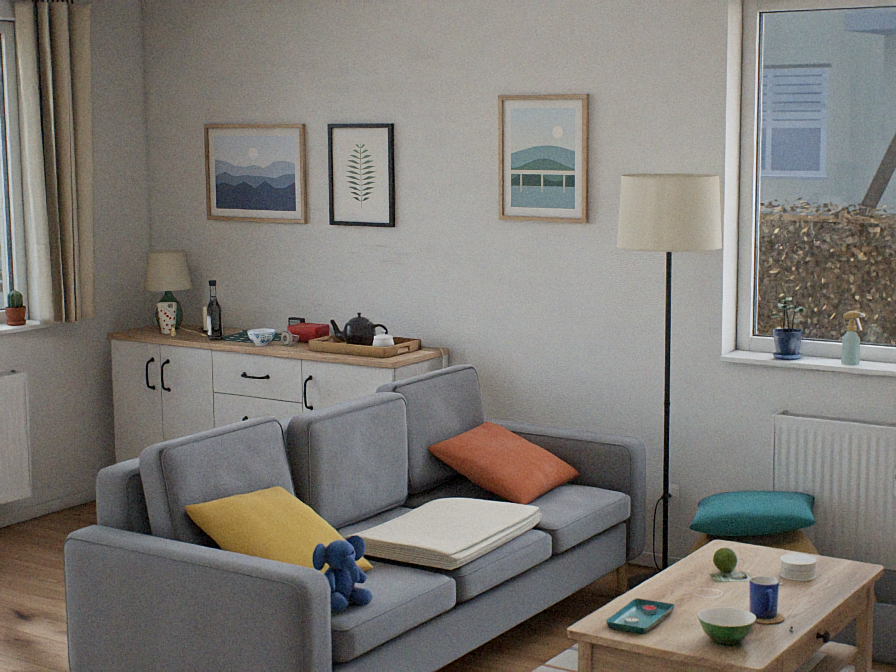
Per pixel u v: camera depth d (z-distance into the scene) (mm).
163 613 4094
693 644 3846
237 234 6873
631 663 3909
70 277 6531
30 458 6495
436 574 4421
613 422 5914
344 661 4060
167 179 7071
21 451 6458
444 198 6220
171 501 4278
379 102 6340
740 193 5642
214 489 4401
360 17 6338
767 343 5658
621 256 5801
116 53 6911
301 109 6576
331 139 6482
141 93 7063
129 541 4188
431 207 6262
